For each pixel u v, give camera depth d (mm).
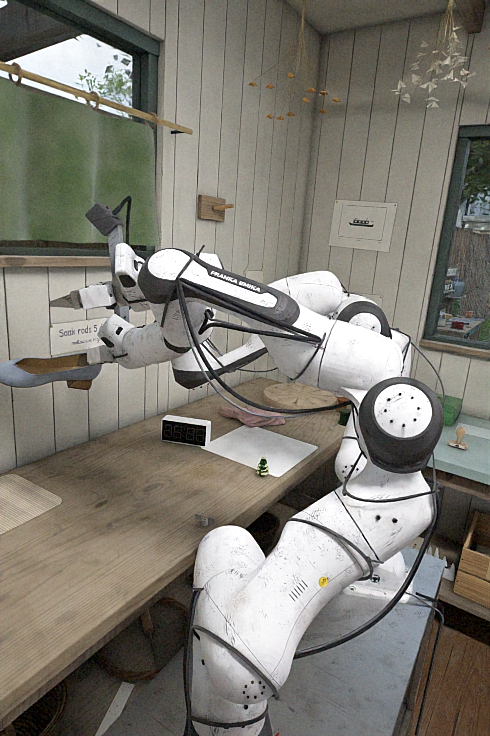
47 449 1330
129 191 1291
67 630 754
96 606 806
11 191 1002
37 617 775
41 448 1313
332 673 915
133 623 1514
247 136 1796
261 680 512
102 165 1236
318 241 2282
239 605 555
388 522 581
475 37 1778
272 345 693
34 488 1147
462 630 1861
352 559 580
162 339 942
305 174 2224
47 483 1177
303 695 866
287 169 2082
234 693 515
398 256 2084
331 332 681
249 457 1394
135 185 1294
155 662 1374
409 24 1894
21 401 1231
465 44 1799
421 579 1195
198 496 1169
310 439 1558
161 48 1390
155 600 964
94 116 1155
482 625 1894
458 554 1983
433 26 1848
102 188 1254
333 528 589
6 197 995
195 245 1676
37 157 1088
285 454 1431
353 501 601
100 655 1367
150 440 1463
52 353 1275
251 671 510
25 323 1195
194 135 1558
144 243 1346
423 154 1952
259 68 1771
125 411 1556
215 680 521
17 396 1219
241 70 1688
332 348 671
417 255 2038
